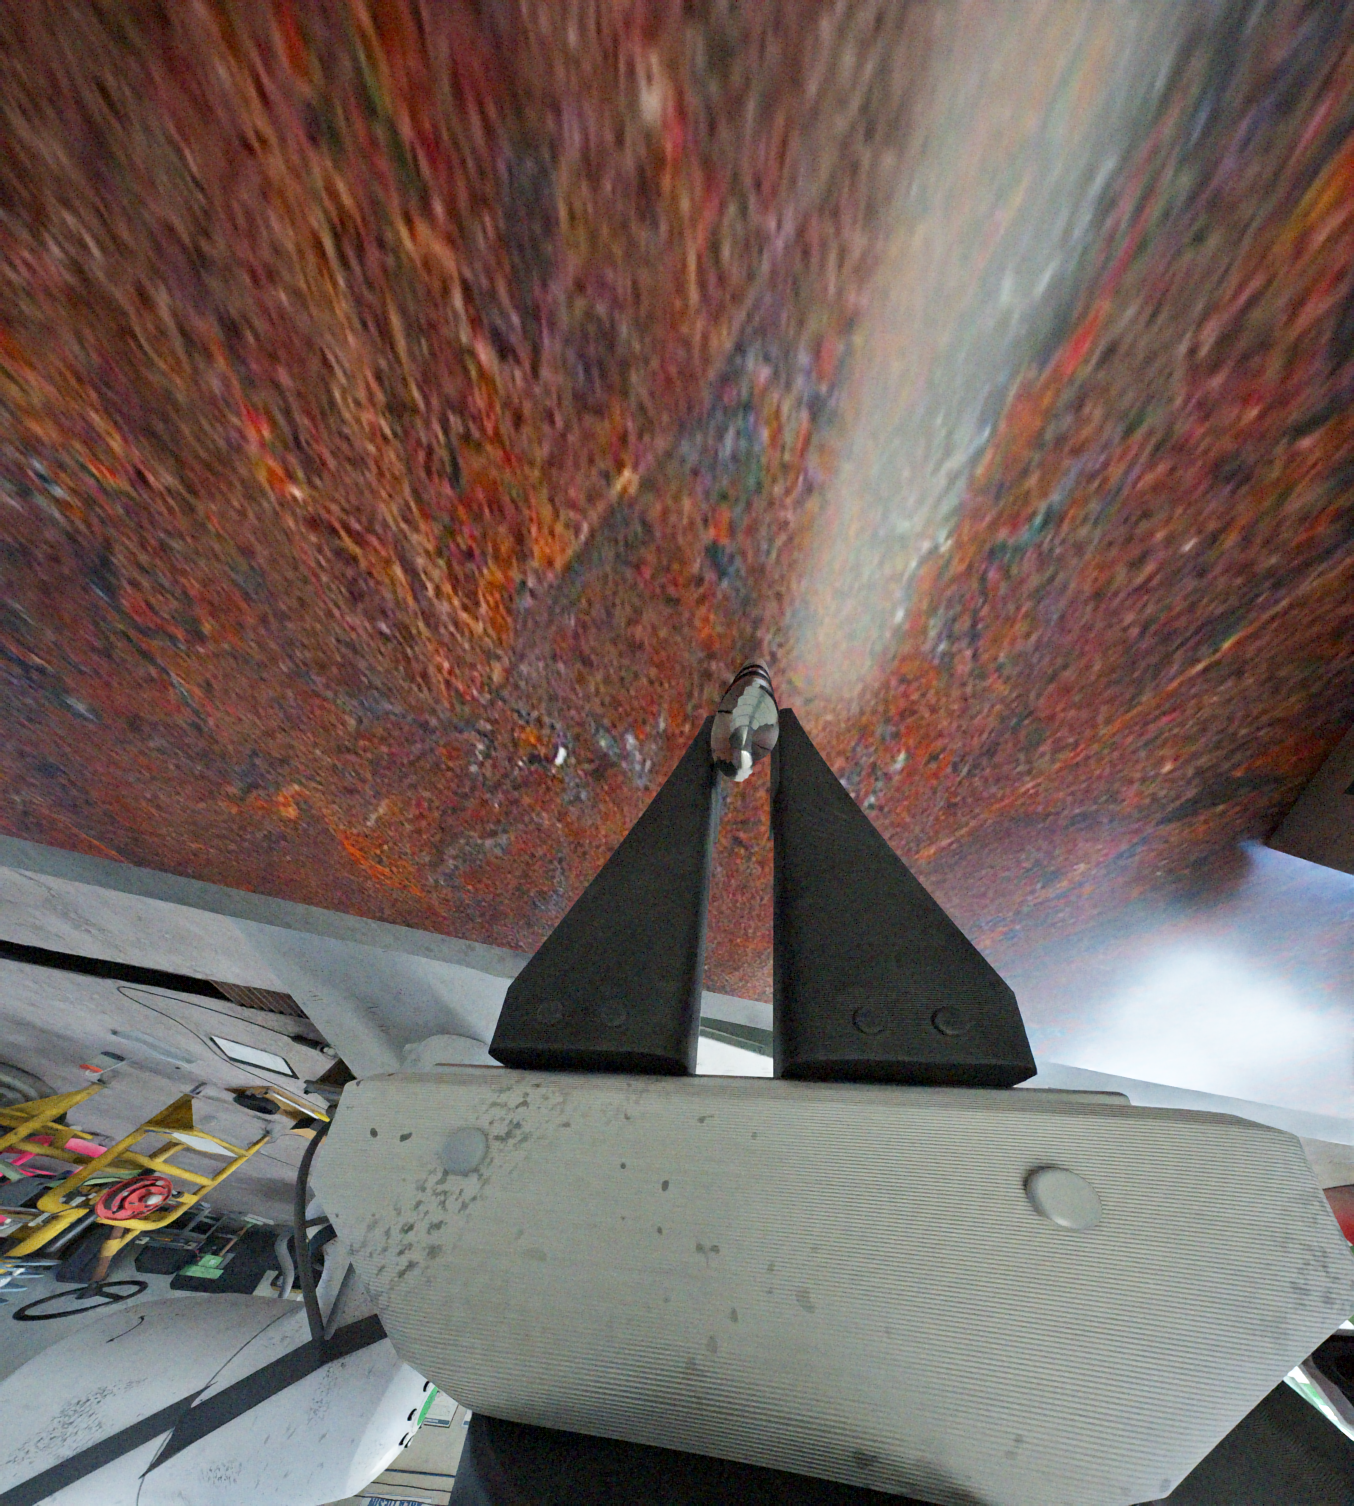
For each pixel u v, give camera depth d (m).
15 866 0.283
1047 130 0.095
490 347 0.115
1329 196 0.098
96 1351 0.261
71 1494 0.231
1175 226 0.099
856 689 0.153
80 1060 2.435
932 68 0.092
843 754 0.168
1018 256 0.101
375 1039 0.484
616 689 0.161
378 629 0.158
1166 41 0.091
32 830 0.255
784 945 0.063
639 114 0.097
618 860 0.073
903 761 0.167
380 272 0.112
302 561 0.149
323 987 0.417
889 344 0.108
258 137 0.106
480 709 0.172
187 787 0.219
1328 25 0.091
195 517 0.146
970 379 0.110
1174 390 0.110
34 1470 0.231
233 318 0.120
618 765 0.181
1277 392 0.111
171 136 0.108
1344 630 0.136
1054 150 0.096
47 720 0.205
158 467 0.141
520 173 0.102
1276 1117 0.319
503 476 0.128
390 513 0.137
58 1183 2.129
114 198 0.114
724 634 0.146
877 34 0.091
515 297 0.110
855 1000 0.052
